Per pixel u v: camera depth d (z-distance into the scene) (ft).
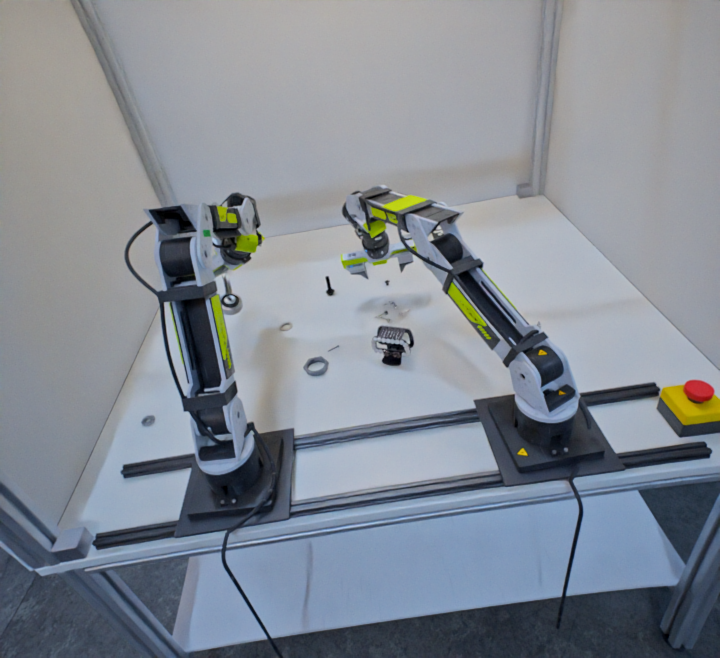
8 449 2.578
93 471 3.120
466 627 4.298
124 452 3.209
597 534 4.012
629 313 3.579
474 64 4.617
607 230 4.099
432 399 3.176
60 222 3.319
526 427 2.602
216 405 2.468
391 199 3.201
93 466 3.153
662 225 3.363
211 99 4.623
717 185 2.829
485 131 4.991
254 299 4.481
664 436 2.727
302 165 5.048
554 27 4.386
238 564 4.243
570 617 4.255
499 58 4.604
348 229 5.366
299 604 3.909
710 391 2.607
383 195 3.313
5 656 4.787
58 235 3.273
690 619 3.704
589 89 4.039
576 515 4.160
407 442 2.931
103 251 3.799
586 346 3.370
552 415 2.484
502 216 5.066
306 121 4.799
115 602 3.005
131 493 2.939
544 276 4.102
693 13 2.894
